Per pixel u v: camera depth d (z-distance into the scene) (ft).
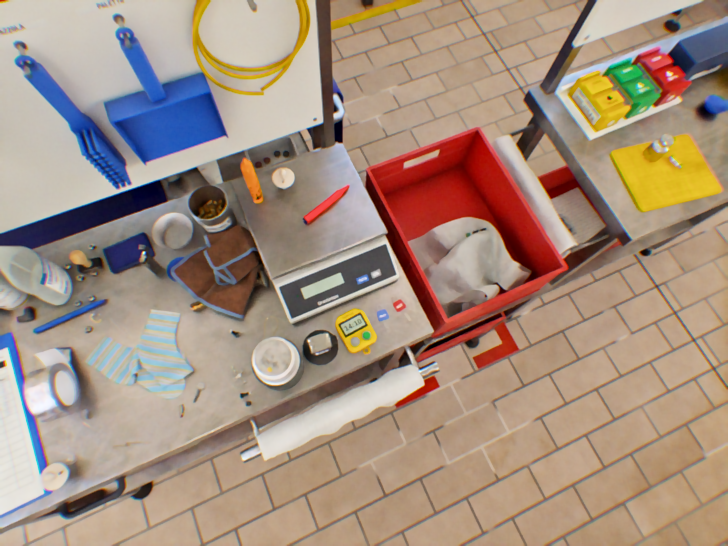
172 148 2.636
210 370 2.959
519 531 5.372
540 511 5.451
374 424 5.701
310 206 3.056
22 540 5.157
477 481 5.531
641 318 6.295
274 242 2.960
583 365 6.049
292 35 2.403
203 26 2.147
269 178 3.114
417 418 5.745
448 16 7.987
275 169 3.139
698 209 3.493
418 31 7.849
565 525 5.412
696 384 6.024
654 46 4.017
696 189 3.537
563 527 5.404
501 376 5.959
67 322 3.027
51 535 5.182
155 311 3.064
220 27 2.188
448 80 7.527
